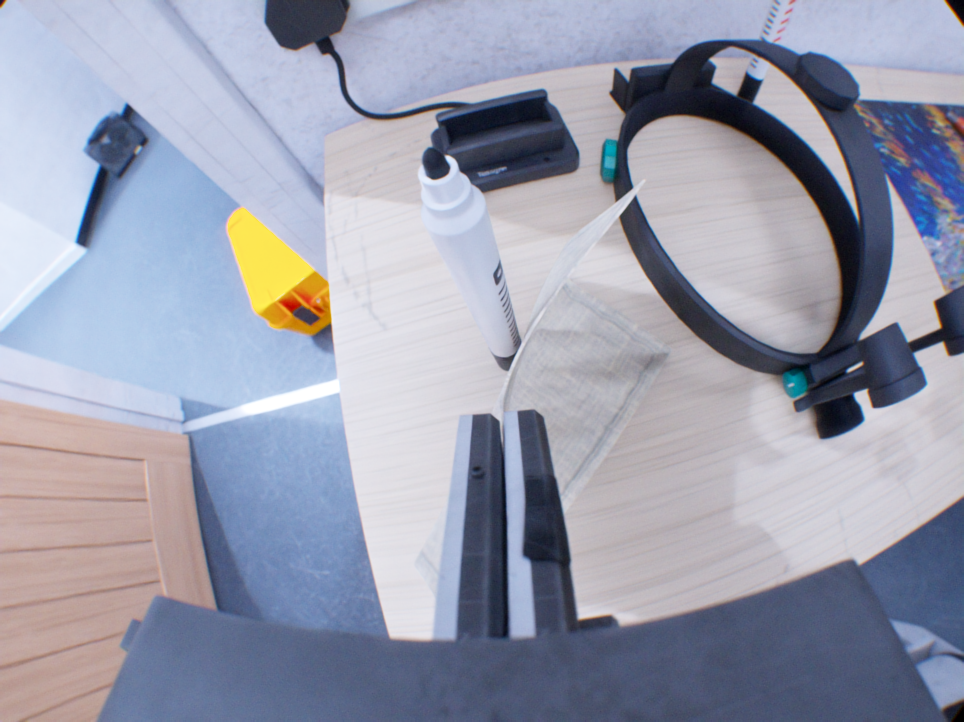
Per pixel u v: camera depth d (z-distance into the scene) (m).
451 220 0.088
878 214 0.107
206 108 0.223
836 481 0.175
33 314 1.661
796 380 0.172
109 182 1.740
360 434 0.230
